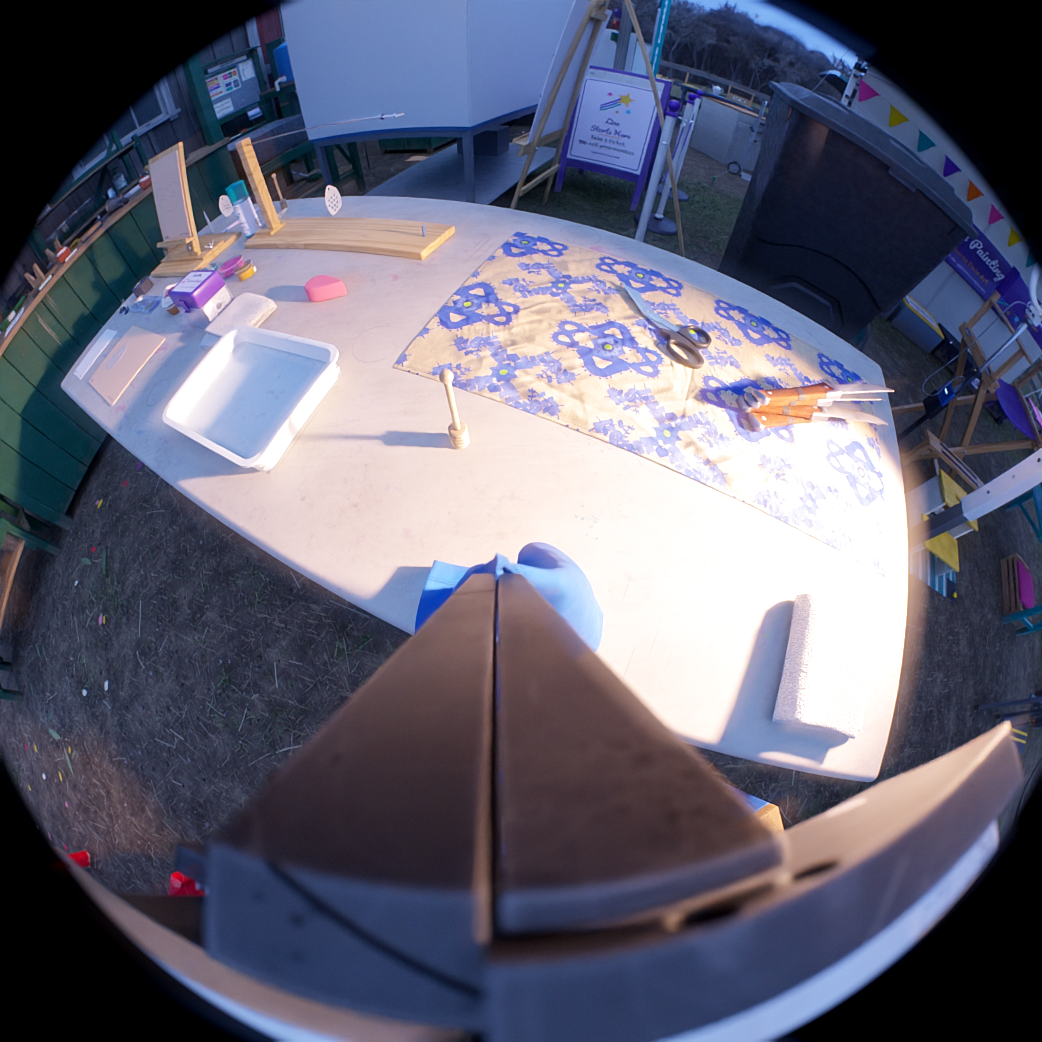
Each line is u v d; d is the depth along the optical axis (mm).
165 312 517
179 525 1108
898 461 441
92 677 840
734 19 22432
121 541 1065
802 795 863
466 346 457
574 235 577
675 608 351
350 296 498
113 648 908
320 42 556
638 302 497
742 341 495
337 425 410
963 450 987
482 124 1038
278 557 357
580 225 595
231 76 1128
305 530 364
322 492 380
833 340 532
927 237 449
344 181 1862
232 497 373
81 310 753
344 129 1023
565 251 552
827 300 883
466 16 509
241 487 378
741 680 326
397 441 404
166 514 1120
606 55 1771
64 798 567
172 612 993
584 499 388
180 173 376
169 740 828
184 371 448
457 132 1026
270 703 929
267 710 920
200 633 980
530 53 896
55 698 756
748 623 347
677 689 324
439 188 1610
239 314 465
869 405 477
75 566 998
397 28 548
